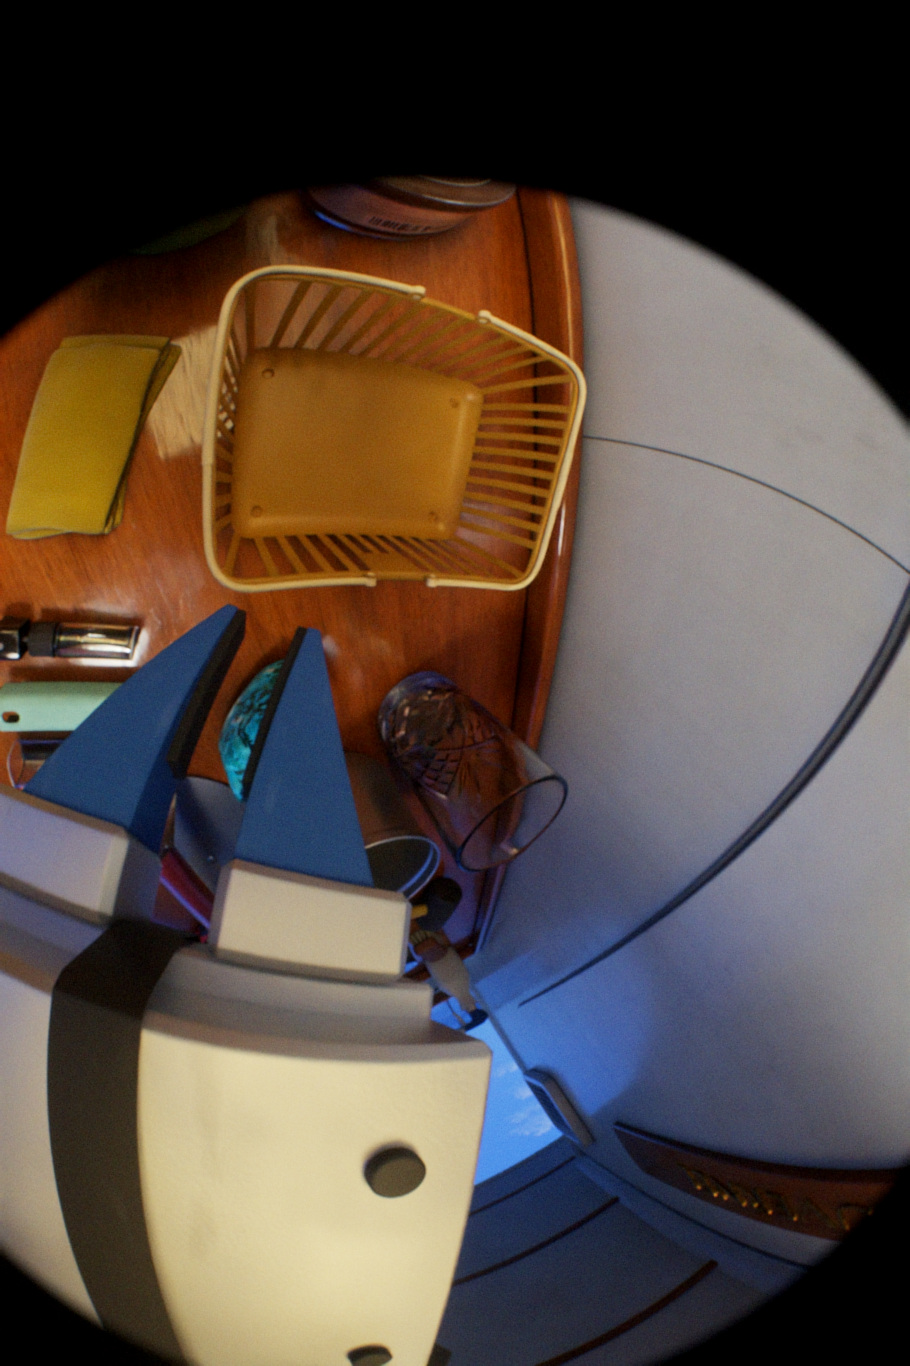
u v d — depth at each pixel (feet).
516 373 0.431
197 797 0.880
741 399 0.189
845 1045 0.327
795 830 0.488
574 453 0.538
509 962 2.939
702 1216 0.860
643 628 0.704
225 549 0.528
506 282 0.221
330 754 0.175
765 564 0.364
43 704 0.442
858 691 0.291
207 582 0.555
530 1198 3.159
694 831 0.793
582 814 1.256
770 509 0.293
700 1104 0.925
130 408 0.226
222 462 0.405
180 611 0.564
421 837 0.883
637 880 1.085
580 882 1.439
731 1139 0.717
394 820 0.891
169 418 0.293
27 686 0.425
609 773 1.040
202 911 0.854
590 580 0.771
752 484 0.293
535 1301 0.986
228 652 0.184
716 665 0.569
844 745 0.340
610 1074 1.734
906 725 0.206
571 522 0.681
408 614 0.827
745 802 0.616
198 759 0.817
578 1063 2.218
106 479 0.291
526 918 2.177
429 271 0.191
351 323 0.272
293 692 0.180
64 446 0.200
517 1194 3.453
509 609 0.948
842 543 0.205
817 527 0.233
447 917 1.982
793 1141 0.401
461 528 0.710
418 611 0.833
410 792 1.338
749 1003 0.673
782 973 0.556
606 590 0.744
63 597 0.401
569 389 0.411
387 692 0.971
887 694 0.229
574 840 1.369
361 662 0.866
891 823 0.265
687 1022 0.964
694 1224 0.936
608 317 0.225
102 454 0.256
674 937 0.953
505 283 0.223
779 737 0.487
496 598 0.902
